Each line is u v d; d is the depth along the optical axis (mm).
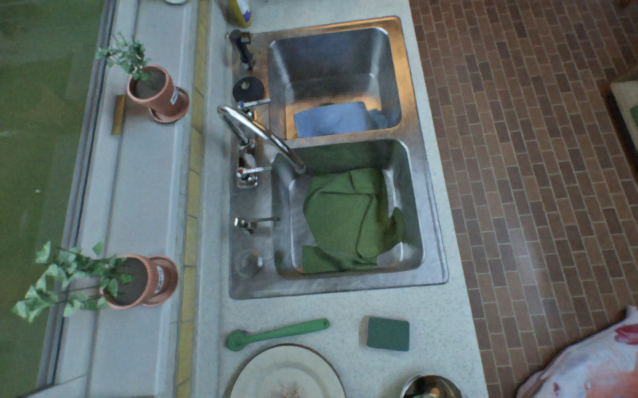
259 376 624
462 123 1762
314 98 1056
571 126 1702
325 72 1051
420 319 656
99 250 400
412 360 635
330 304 680
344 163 909
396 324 628
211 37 802
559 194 1601
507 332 1438
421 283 673
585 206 1573
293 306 686
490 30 1928
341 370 641
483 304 1481
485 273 1521
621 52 1807
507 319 1454
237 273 715
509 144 1702
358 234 906
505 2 1980
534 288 1483
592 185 1600
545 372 1306
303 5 934
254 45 903
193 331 593
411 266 729
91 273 379
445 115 1786
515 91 1792
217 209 733
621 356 1231
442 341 641
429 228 707
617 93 1610
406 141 775
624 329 1299
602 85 1757
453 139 1739
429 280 674
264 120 827
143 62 505
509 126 1733
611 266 1482
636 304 1427
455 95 1818
